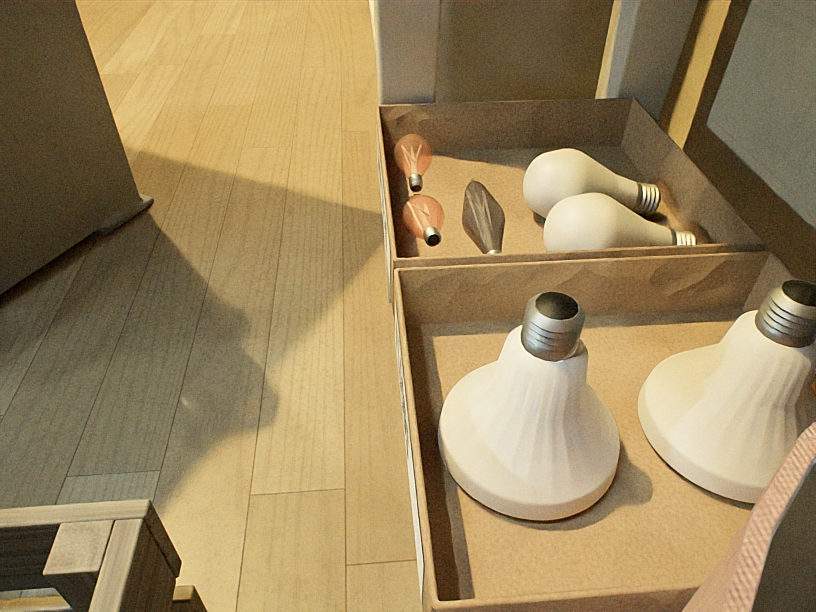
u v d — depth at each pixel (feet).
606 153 1.888
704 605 0.350
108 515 0.838
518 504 0.933
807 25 1.520
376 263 2.549
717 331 1.293
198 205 2.878
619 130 1.892
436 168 1.812
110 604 0.750
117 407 1.971
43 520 0.832
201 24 4.888
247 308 2.334
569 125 1.867
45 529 0.839
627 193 1.537
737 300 1.330
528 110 1.823
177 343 2.191
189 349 2.169
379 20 1.648
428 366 1.214
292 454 1.840
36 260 2.430
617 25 1.806
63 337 2.211
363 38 4.656
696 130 2.040
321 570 1.575
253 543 1.629
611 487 1.012
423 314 1.282
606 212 1.316
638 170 1.808
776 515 0.309
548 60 2.243
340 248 2.627
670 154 1.626
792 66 1.579
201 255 2.585
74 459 1.823
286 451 1.848
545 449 0.919
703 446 0.978
